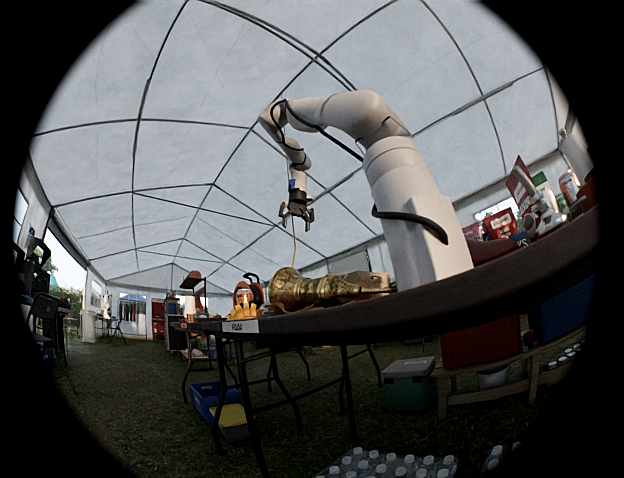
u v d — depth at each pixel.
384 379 1.008
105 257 3.822
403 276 0.208
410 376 0.913
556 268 0.068
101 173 1.725
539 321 0.444
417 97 1.935
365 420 0.885
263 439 0.731
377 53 1.605
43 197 0.980
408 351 2.281
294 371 2.337
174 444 0.522
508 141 1.848
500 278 0.105
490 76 1.265
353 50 1.640
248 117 2.470
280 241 5.025
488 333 0.635
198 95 1.688
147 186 2.687
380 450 0.550
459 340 0.740
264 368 2.665
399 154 0.230
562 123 0.894
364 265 4.379
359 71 1.855
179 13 0.622
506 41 0.696
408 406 0.856
